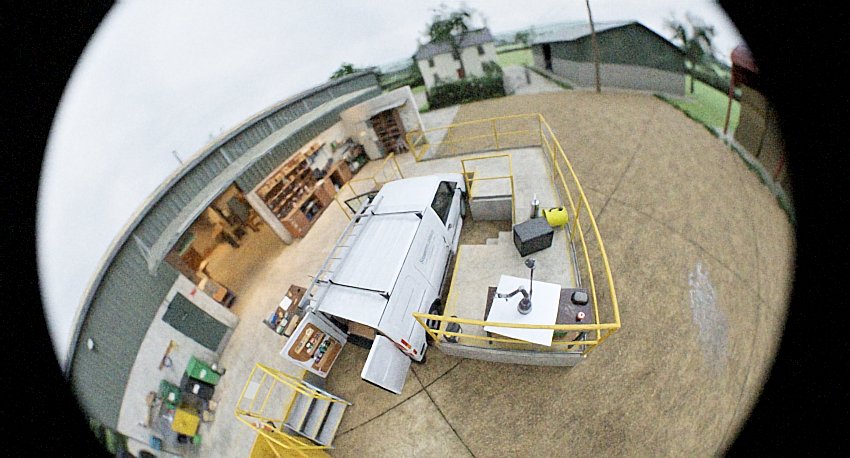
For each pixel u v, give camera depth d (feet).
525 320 6.390
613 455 3.410
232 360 12.171
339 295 8.959
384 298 8.261
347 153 28.434
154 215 8.643
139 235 7.384
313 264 17.474
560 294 6.512
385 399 9.716
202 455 5.150
